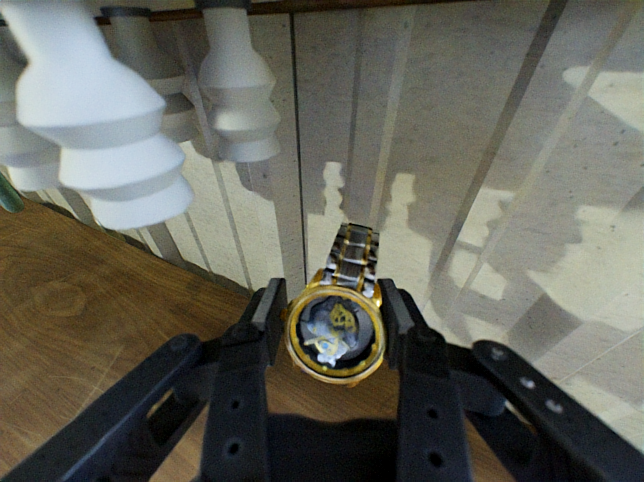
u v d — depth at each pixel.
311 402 0.222
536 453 0.058
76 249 0.393
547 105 0.108
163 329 0.281
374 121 0.143
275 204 0.200
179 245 0.372
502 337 0.197
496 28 0.104
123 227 0.062
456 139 0.133
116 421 0.058
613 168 0.112
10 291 0.329
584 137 0.111
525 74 0.106
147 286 0.331
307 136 0.172
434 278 0.191
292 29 0.138
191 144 0.230
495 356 0.071
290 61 0.147
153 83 0.098
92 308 0.305
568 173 0.120
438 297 0.198
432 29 0.113
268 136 0.095
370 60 0.127
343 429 0.056
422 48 0.118
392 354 0.093
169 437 0.072
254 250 0.287
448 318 0.210
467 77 0.117
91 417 0.059
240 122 0.086
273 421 0.059
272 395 0.227
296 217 0.218
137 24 0.091
